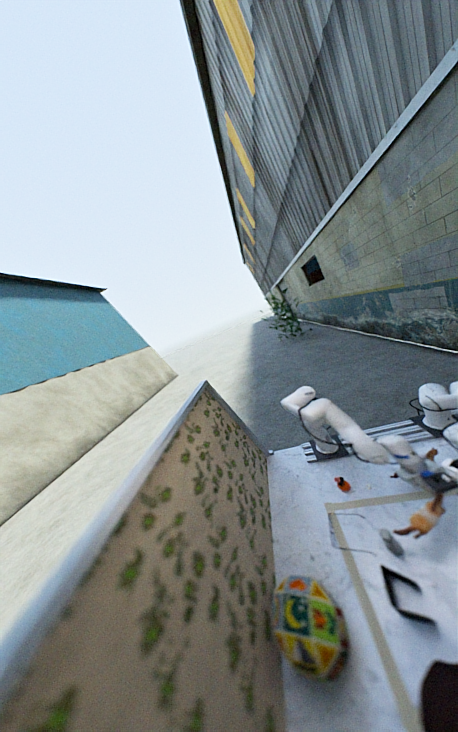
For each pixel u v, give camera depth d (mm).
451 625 487
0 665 200
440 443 916
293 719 457
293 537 799
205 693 355
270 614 590
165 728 292
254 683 440
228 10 2837
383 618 536
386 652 488
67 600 259
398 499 777
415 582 526
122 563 350
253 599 564
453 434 672
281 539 809
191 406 771
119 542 363
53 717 224
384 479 867
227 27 3049
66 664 249
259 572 646
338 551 703
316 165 2953
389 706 429
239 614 500
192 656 367
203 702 346
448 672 405
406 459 629
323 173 2931
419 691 431
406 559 620
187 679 343
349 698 454
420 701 394
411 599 546
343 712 442
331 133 2416
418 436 971
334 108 2200
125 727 262
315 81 2221
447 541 621
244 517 734
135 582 352
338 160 2550
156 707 295
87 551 299
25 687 219
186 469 607
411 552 629
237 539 638
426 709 378
